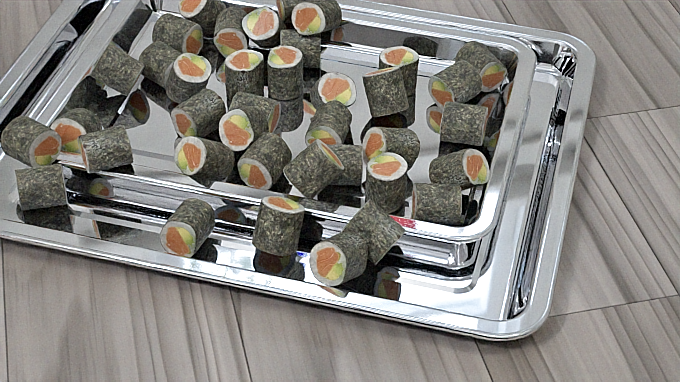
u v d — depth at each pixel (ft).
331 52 3.352
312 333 2.605
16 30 3.418
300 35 3.239
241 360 2.546
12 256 2.759
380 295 2.689
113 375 2.510
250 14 3.258
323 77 3.041
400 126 3.110
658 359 2.570
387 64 3.127
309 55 3.243
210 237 2.807
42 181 2.804
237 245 2.792
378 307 2.562
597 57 3.375
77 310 2.641
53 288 2.688
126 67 3.109
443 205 2.785
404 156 2.919
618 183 2.985
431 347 2.582
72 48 3.335
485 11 3.534
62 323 2.612
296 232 2.729
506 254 2.791
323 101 3.034
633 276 2.750
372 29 3.346
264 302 2.669
